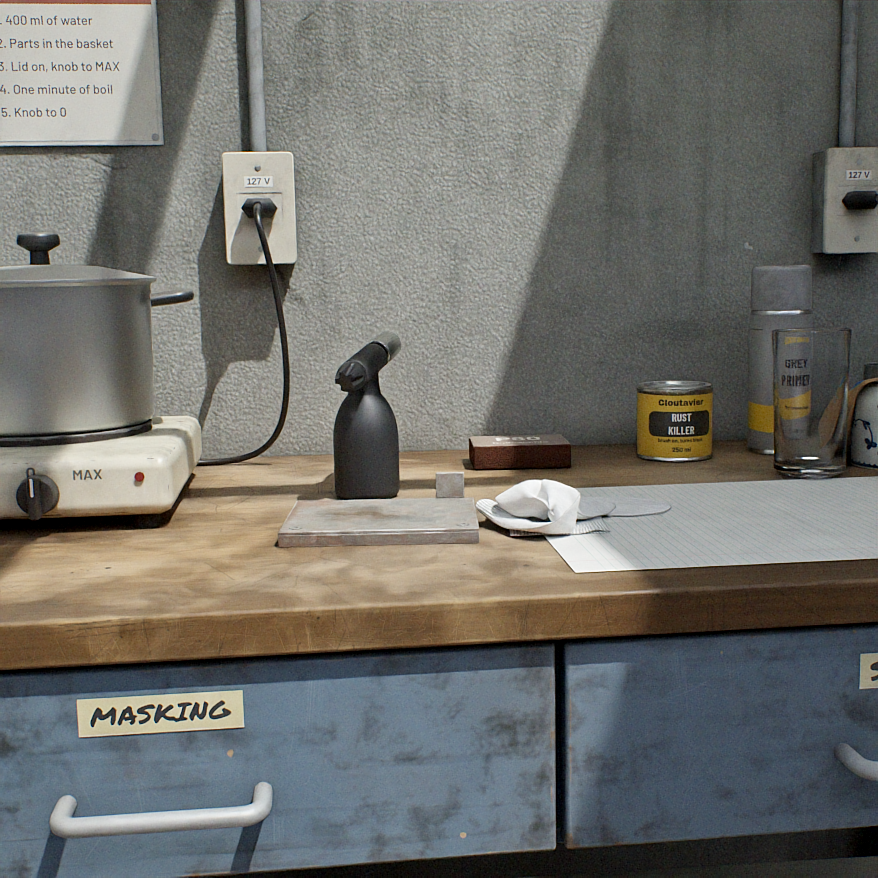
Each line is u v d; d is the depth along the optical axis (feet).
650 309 4.415
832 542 2.808
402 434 4.373
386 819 2.473
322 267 4.253
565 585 2.486
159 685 2.376
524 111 4.258
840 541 2.816
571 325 4.389
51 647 2.311
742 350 4.479
